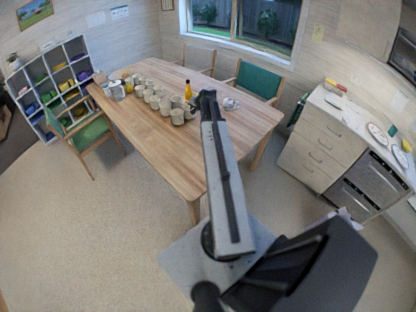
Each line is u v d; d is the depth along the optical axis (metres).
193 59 1.981
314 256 0.368
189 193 0.772
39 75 1.495
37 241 1.114
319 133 1.140
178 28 2.215
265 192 1.586
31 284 0.771
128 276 1.084
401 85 0.650
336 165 1.145
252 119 1.101
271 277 0.283
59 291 0.847
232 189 0.447
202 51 1.830
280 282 0.227
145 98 1.184
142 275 1.103
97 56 2.079
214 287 0.401
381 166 0.798
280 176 1.697
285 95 1.770
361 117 0.983
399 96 0.717
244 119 1.099
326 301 0.151
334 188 1.275
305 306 0.154
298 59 1.383
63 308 0.740
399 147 0.760
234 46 1.818
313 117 1.111
